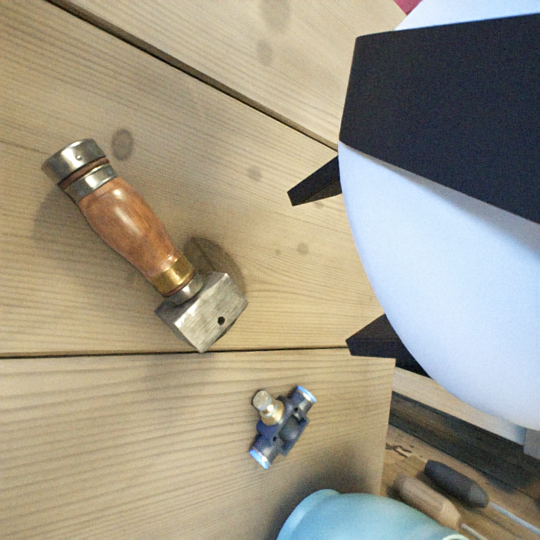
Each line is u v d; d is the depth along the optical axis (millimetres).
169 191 193
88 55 165
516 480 783
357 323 305
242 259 226
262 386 241
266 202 236
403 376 888
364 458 321
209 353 216
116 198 145
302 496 271
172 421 200
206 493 216
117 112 174
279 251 245
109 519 180
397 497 410
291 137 248
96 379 173
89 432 172
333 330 285
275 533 254
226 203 216
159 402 194
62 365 164
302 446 268
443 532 206
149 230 154
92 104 167
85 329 169
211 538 220
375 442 331
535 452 615
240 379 229
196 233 204
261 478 244
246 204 226
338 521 222
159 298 192
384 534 202
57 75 158
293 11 244
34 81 152
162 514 198
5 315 149
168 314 172
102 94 170
